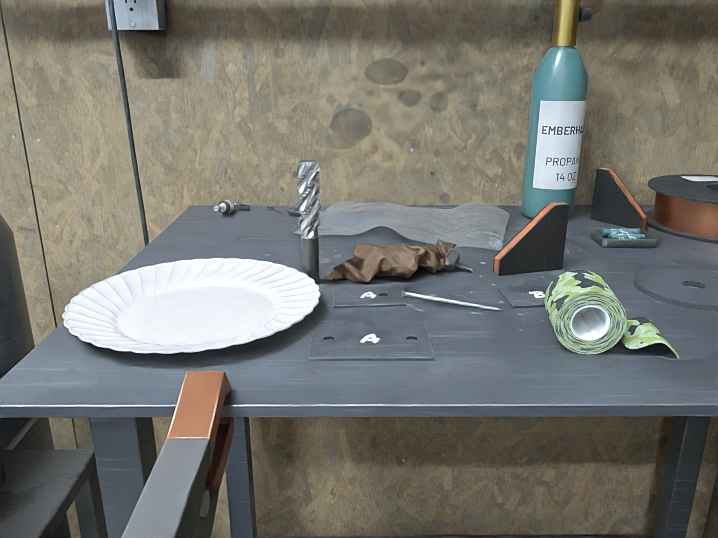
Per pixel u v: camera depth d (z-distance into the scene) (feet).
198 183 3.303
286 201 3.336
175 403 1.423
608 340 1.630
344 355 1.627
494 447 3.846
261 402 1.427
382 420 3.782
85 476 2.459
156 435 3.813
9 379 1.528
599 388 1.485
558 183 2.852
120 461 1.775
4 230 2.689
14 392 1.470
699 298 1.975
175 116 3.190
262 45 3.078
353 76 3.127
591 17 2.748
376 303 1.965
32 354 1.655
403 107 3.177
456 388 1.485
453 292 2.081
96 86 3.140
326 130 3.214
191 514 1.128
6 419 2.755
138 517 1.063
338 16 3.036
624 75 3.129
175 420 1.301
